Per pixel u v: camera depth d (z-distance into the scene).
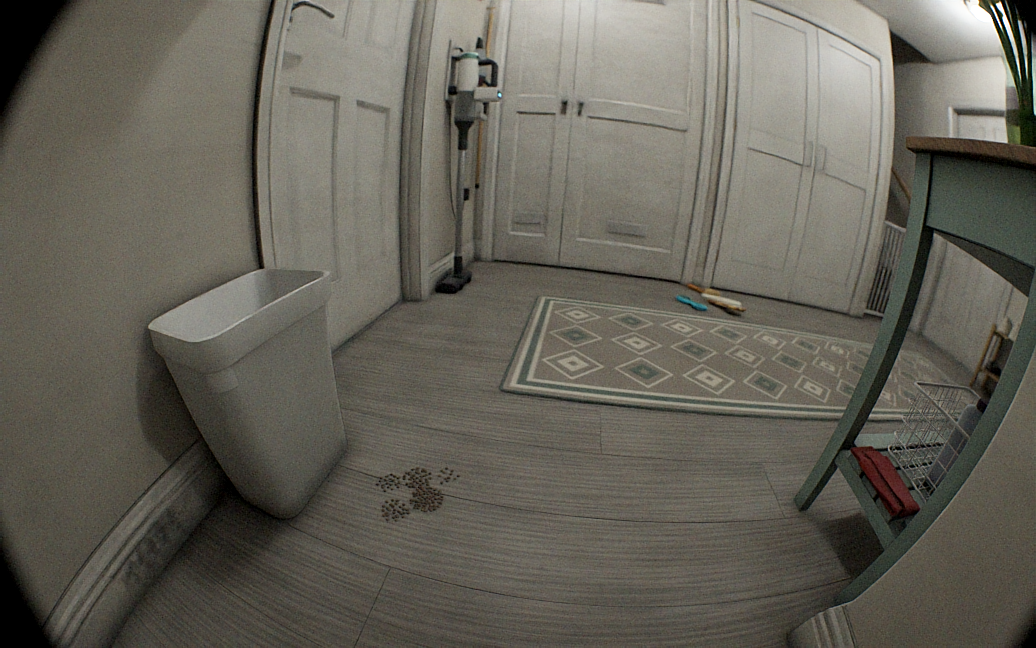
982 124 0.737
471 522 0.567
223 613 0.276
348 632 0.335
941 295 1.557
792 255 1.898
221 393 0.348
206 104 0.340
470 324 1.324
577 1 1.443
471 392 0.934
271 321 0.417
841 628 0.234
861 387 0.460
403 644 0.340
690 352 1.230
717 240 1.935
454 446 0.743
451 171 1.603
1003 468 0.102
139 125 0.224
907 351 1.440
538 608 0.424
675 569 0.484
